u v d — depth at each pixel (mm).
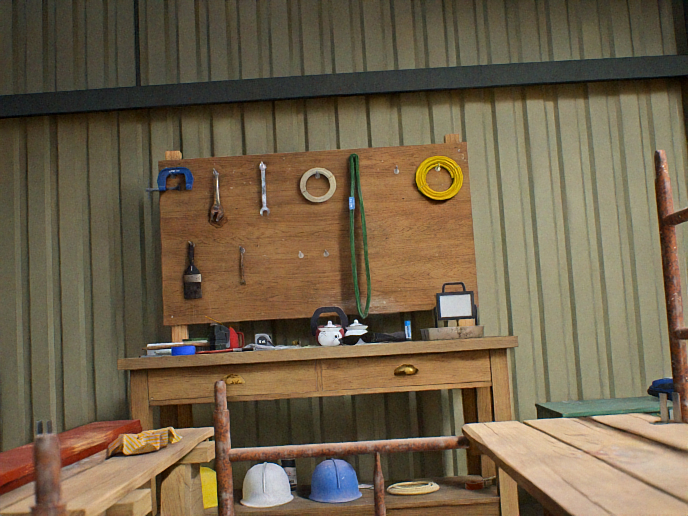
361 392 3258
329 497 3330
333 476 3349
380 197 3917
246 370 3271
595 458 1483
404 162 3932
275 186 3927
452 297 3713
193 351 3345
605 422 2011
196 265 3895
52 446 927
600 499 1133
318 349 3232
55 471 925
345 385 3261
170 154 3977
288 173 3933
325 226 3906
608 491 1184
